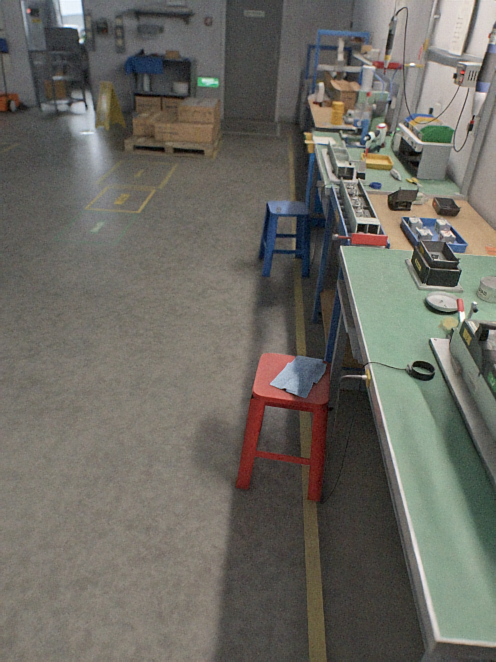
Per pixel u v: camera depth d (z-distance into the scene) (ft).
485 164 8.170
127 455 6.826
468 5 9.065
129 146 20.671
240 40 26.226
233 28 25.958
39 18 35.495
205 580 5.389
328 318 8.820
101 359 8.634
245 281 11.400
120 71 27.193
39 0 35.734
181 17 25.683
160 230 13.736
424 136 9.321
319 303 9.780
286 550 5.738
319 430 5.818
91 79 27.493
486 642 2.436
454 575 2.723
